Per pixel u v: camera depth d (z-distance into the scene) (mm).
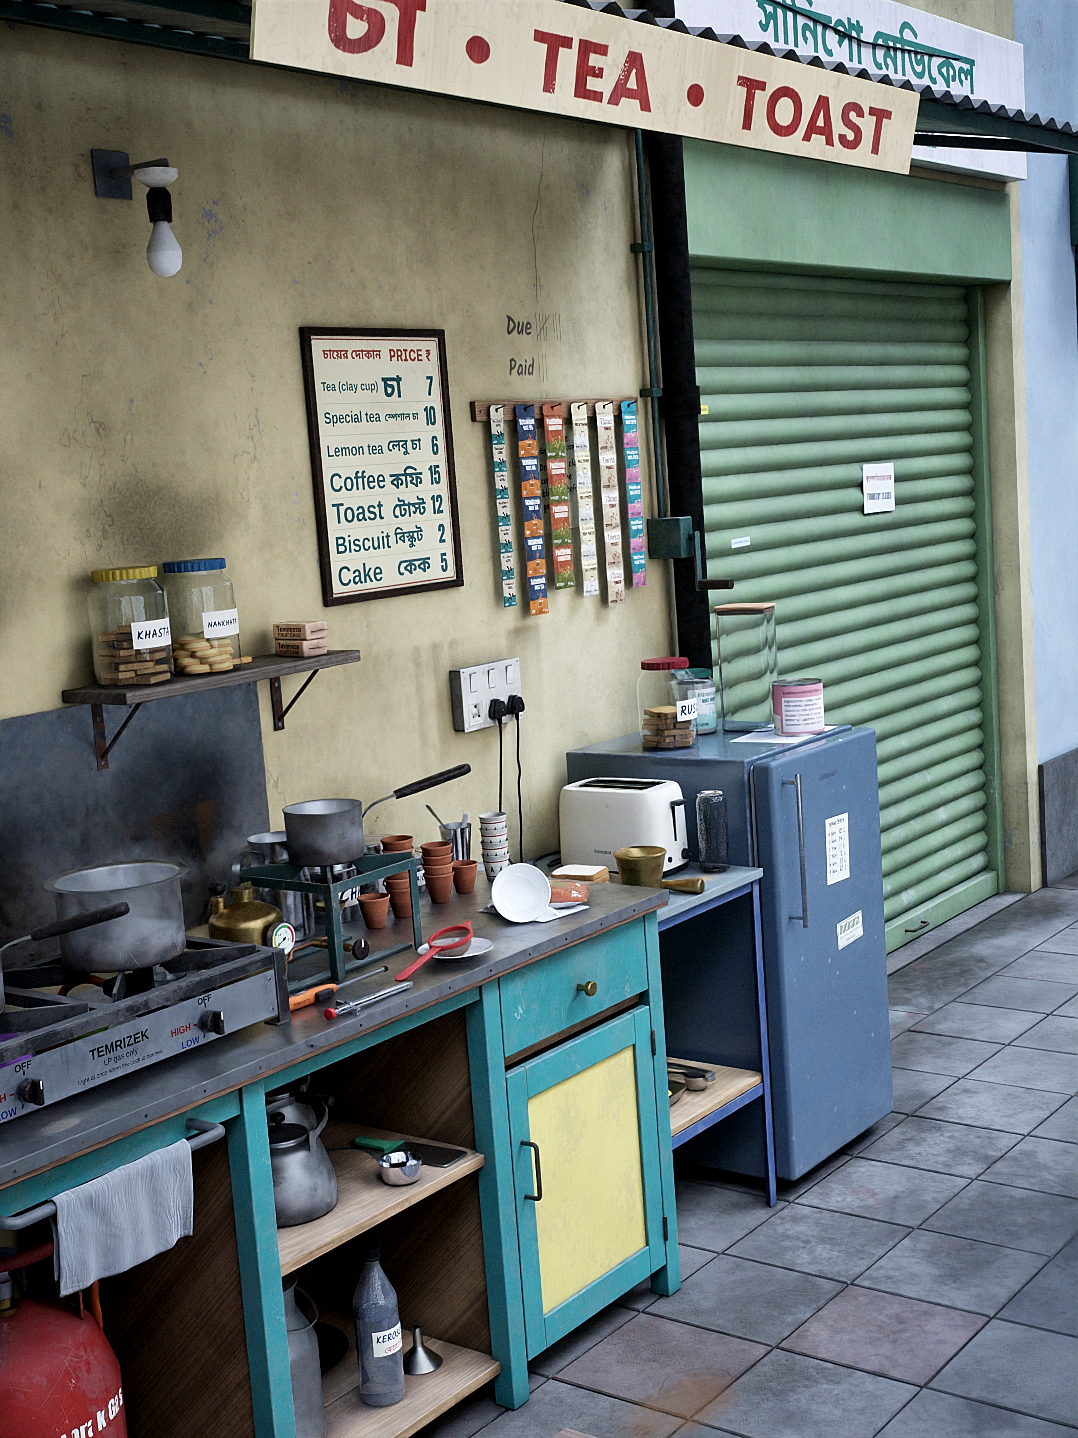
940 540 6315
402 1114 3371
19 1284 2695
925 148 5659
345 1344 3383
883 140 2966
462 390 4040
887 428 5959
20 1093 2493
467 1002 3168
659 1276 3701
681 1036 4234
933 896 6359
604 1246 3520
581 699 4426
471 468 4072
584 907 3504
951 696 6432
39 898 3169
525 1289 3311
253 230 3531
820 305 5584
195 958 2877
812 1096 4166
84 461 3226
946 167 5838
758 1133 4148
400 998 2998
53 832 3188
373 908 3448
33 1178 2452
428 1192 3129
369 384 3790
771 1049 4092
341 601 3729
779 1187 4199
